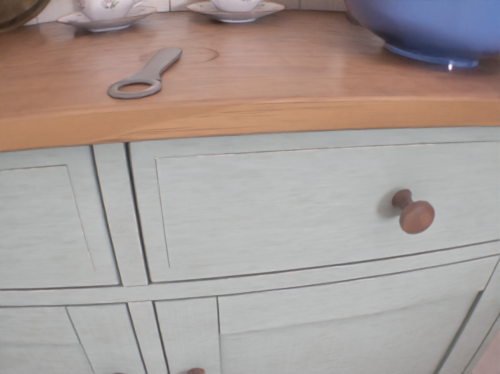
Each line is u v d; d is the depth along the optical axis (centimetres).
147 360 43.6
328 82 30.9
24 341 39.4
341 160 33.1
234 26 51.4
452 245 41.5
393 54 40.7
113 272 35.8
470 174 36.4
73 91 28.8
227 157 31.3
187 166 31.2
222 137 30.5
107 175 30.6
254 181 32.9
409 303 45.6
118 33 48.4
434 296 45.9
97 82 30.6
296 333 46.0
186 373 45.9
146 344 42.0
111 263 35.2
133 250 34.9
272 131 28.7
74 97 27.7
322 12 66.0
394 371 55.9
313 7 67.5
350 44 43.7
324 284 41.2
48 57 38.8
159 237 34.5
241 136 30.7
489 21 30.7
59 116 25.5
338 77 32.1
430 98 29.4
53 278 35.1
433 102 29.4
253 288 39.7
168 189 32.0
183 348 43.1
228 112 27.4
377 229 37.9
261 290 40.4
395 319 48.2
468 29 31.6
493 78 35.6
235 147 31.1
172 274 36.9
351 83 30.9
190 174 31.6
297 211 35.2
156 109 26.4
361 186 34.9
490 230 41.5
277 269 38.7
